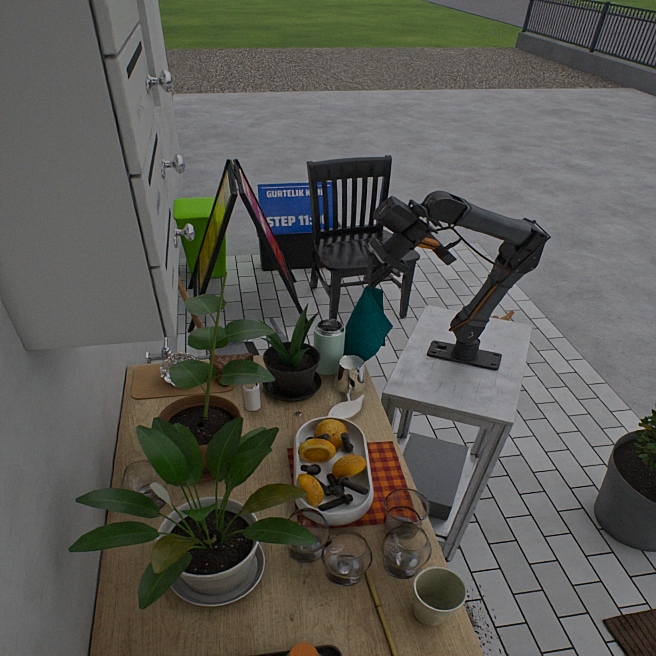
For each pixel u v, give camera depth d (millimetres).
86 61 534
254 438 882
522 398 2577
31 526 729
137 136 618
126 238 679
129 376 1442
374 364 2759
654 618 1735
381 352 2839
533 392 2612
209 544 898
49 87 545
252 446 878
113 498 791
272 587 984
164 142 3356
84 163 605
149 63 3189
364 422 1323
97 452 1098
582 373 2733
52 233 659
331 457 1190
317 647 876
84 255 686
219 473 846
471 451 2102
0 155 585
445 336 1620
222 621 933
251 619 937
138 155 612
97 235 670
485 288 1378
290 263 3477
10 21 501
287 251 3408
